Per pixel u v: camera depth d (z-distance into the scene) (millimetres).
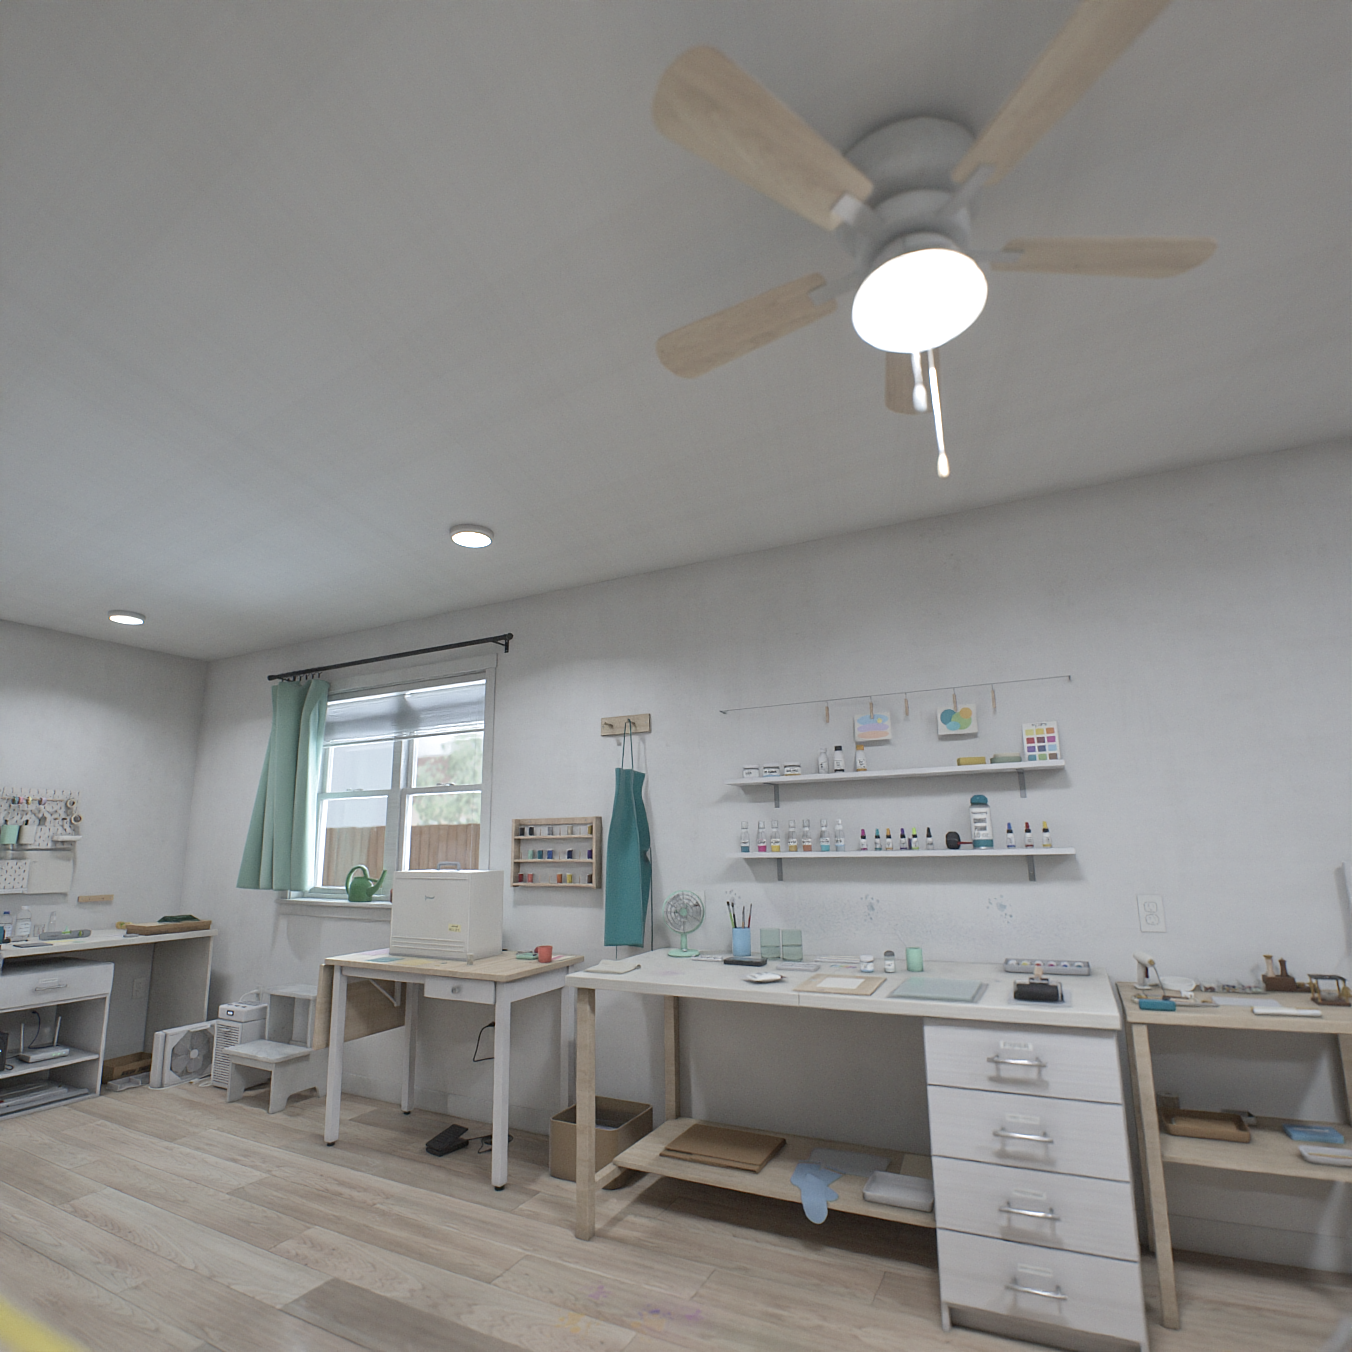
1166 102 1230
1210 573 2432
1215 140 1299
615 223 1484
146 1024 4335
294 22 1087
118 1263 2134
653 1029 3029
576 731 3475
